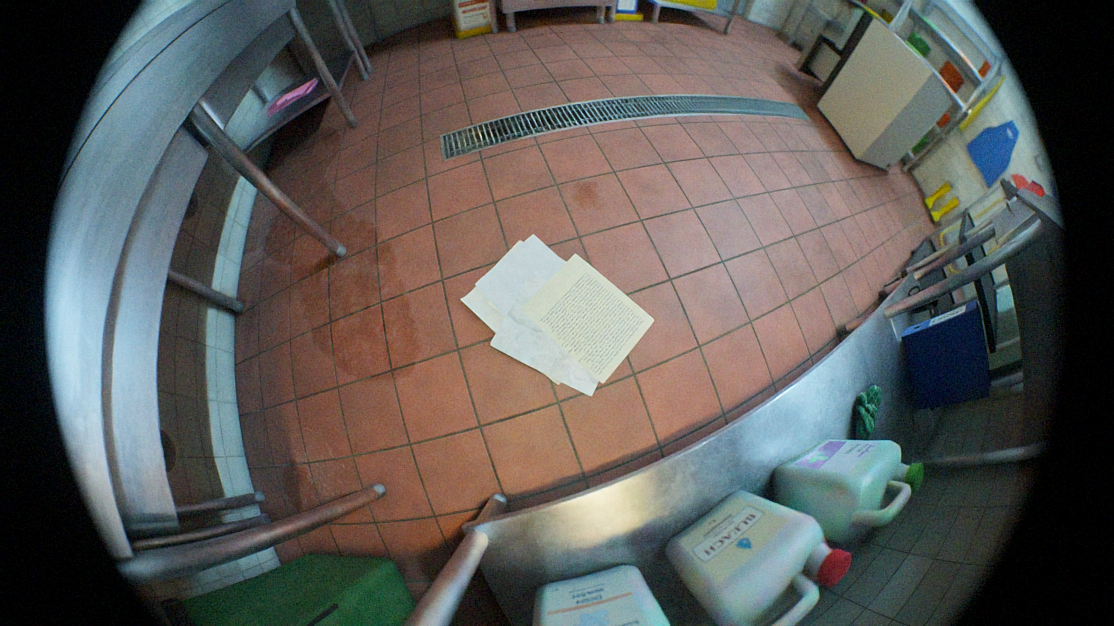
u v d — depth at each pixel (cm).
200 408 43.8
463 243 81.2
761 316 75.9
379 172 90.5
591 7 145.3
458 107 101.0
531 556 38.9
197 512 22.9
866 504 20.2
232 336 69.1
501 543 39.6
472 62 114.0
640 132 96.8
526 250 80.5
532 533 40.4
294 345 70.7
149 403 9.8
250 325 71.9
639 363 71.8
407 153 93.1
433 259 79.6
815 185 95.0
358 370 69.6
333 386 67.8
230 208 72.9
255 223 85.9
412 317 74.5
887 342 50.4
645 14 145.4
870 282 81.1
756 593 18.4
